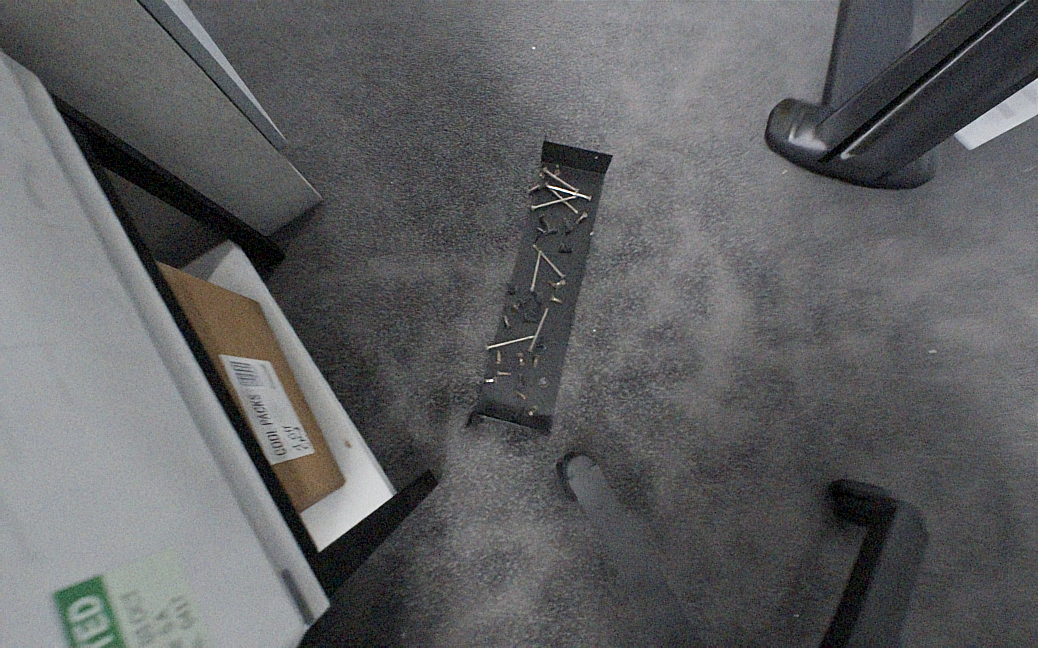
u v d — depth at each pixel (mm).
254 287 395
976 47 330
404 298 467
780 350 440
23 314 113
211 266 403
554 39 566
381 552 396
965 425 414
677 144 514
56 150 205
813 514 395
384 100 544
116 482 104
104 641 80
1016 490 397
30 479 88
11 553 77
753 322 449
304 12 591
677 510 399
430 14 584
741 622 373
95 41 258
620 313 455
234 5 598
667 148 513
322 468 320
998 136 505
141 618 89
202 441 140
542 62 555
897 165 449
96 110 287
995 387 423
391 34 576
